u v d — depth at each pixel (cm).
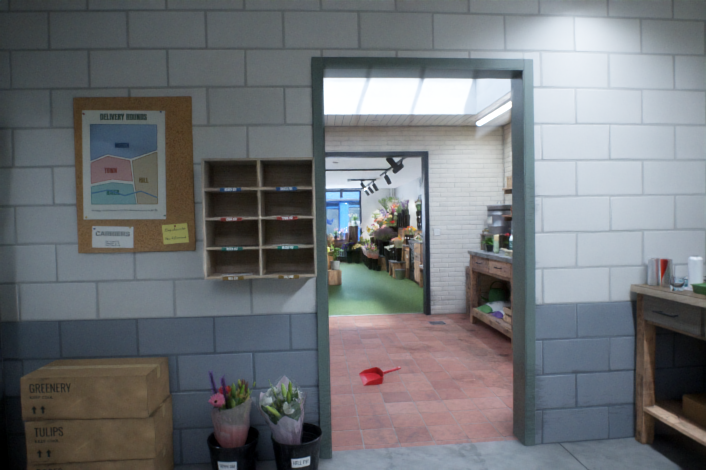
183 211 245.3
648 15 262.3
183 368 249.3
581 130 261.4
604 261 265.0
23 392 212.7
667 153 265.9
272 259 250.1
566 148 261.0
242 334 251.1
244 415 228.5
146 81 242.9
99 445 215.0
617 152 263.4
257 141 248.3
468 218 641.1
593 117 261.7
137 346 247.3
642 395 260.4
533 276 261.1
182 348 248.9
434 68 253.1
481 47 255.6
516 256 271.2
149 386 218.6
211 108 245.9
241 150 247.8
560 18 258.4
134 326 246.8
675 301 233.3
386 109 562.5
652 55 263.3
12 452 244.0
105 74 241.2
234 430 224.0
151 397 220.6
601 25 260.3
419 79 564.3
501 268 483.3
